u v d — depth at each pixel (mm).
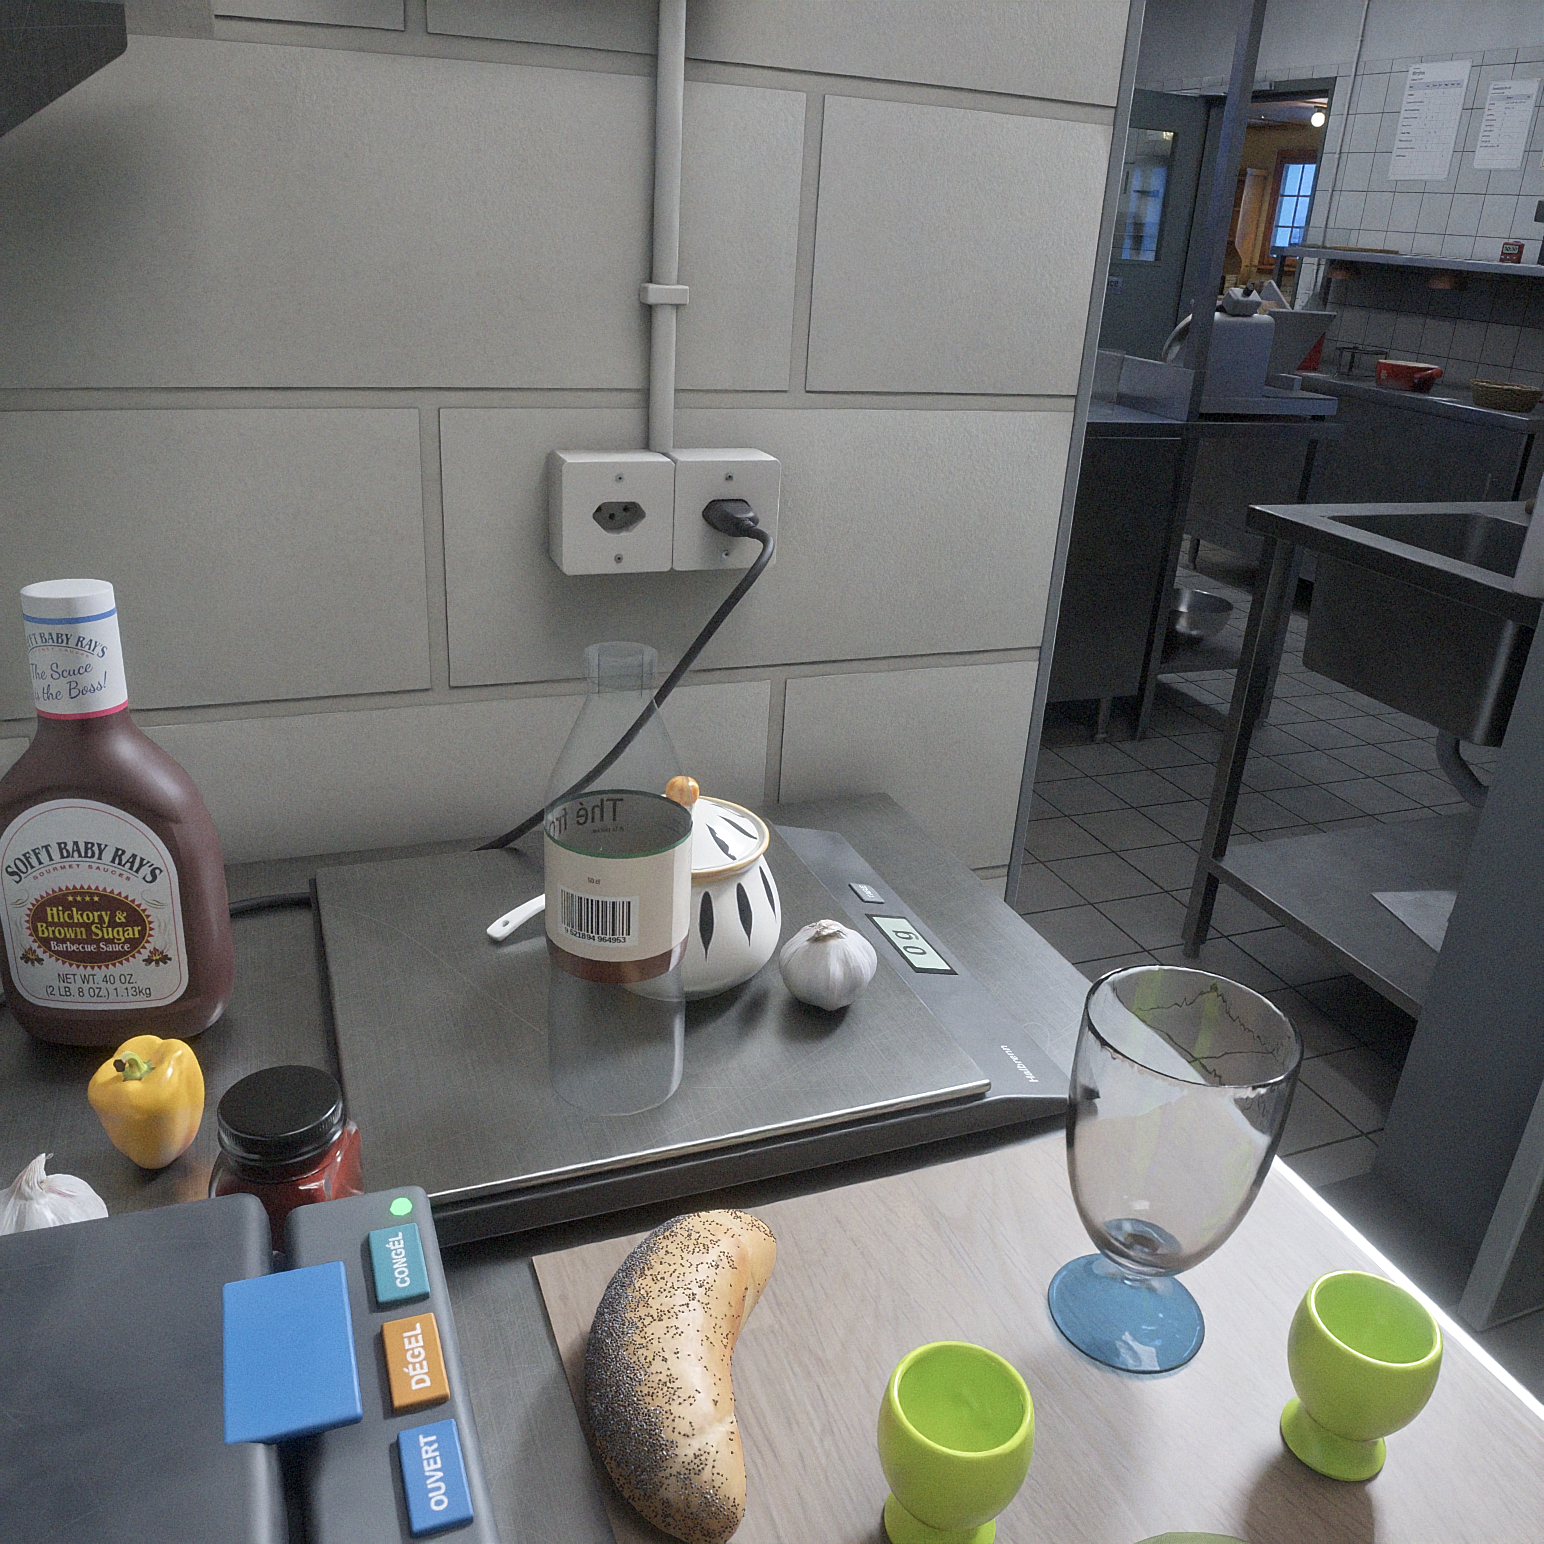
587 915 543
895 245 872
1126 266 6177
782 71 802
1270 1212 595
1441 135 4840
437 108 739
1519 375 4650
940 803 1072
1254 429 3376
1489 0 4585
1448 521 2343
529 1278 537
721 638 940
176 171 704
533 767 925
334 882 772
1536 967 1685
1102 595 3406
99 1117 561
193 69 688
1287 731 3822
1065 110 879
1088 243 923
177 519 775
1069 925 2666
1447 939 1819
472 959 703
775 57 796
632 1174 565
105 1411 334
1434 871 2475
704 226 821
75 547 760
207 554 789
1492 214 4678
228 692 826
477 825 927
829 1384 493
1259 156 12588
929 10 818
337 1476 335
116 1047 662
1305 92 5512
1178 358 3399
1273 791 3390
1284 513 2219
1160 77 6307
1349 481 4718
